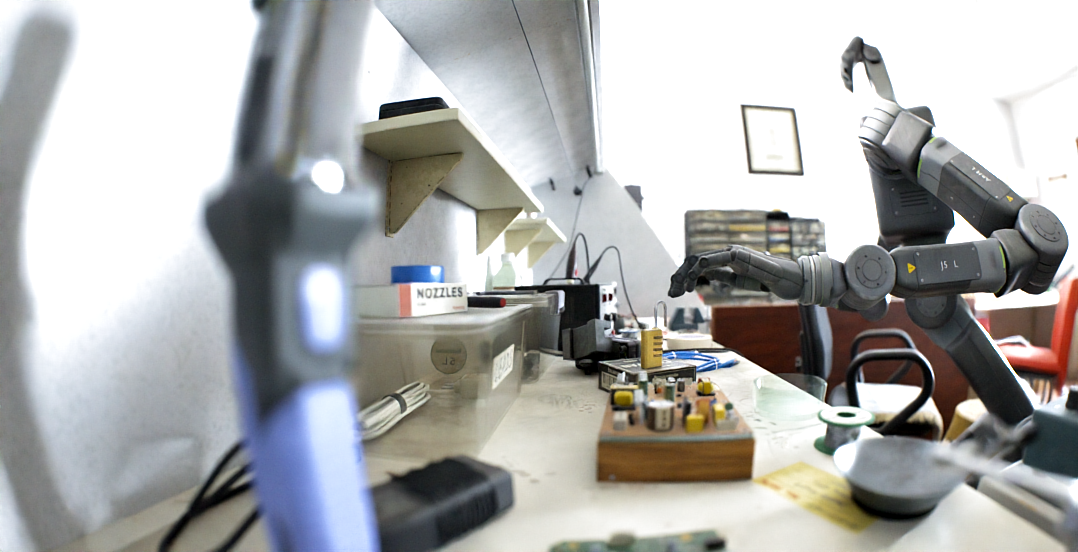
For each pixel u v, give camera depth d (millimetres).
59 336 127
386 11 512
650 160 2631
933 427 936
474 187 777
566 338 726
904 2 1536
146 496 175
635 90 2637
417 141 504
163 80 195
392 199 576
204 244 261
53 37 86
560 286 911
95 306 158
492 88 861
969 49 1664
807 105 2462
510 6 597
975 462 86
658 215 2629
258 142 98
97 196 156
